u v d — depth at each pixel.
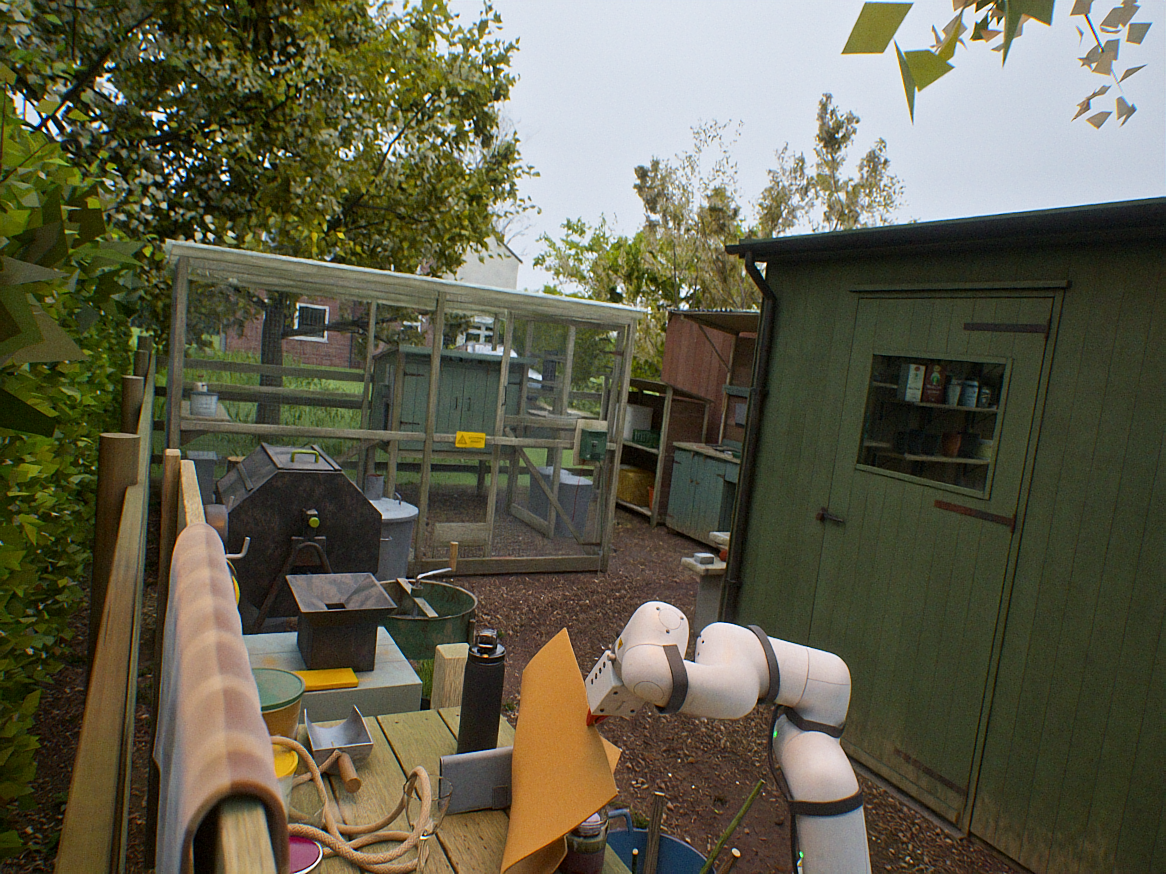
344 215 8.343
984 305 3.039
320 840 0.973
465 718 1.464
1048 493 2.796
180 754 0.516
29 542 2.408
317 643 1.881
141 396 3.651
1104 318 2.656
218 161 7.407
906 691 3.272
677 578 6.143
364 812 1.284
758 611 4.093
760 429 4.141
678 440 7.874
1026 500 2.860
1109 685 2.592
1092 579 2.653
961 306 3.126
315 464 3.135
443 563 5.449
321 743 1.471
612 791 1.101
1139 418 2.548
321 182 7.376
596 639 4.644
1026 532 2.860
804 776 0.956
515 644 4.423
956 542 3.100
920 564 3.240
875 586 3.435
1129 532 2.560
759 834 2.875
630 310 5.818
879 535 3.428
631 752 3.359
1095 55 1.419
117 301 4.499
